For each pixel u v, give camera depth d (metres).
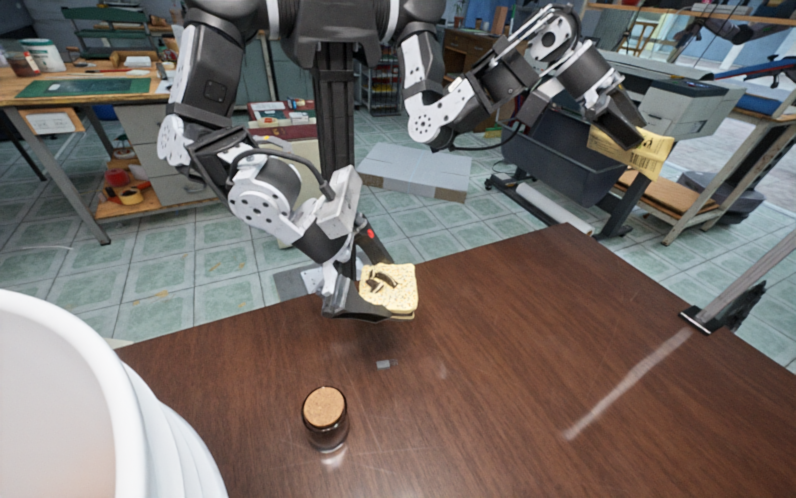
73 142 2.629
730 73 1.691
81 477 0.263
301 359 0.523
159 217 1.936
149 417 0.136
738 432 0.486
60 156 2.428
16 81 1.388
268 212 0.293
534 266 0.755
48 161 1.390
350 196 0.312
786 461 0.459
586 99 0.432
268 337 0.550
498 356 0.557
